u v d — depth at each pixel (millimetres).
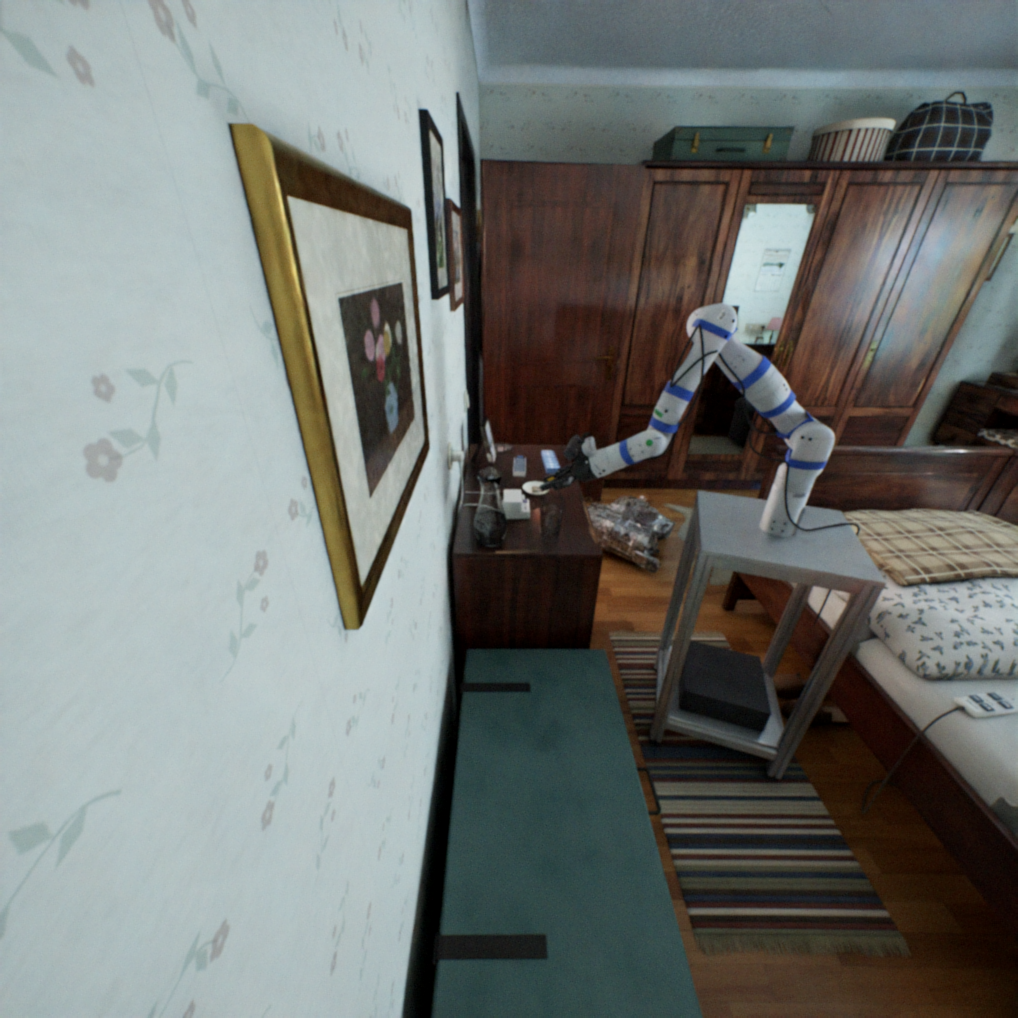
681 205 2624
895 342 3015
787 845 1413
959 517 1814
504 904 875
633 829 991
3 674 148
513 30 2350
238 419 275
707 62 2703
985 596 1423
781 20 2236
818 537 1323
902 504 2041
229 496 266
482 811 1018
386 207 554
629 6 2118
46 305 161
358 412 461
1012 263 3382
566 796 1048
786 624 1673
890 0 2075
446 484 1313
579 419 3035
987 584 1464
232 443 269
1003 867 1071
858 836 1446
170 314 219
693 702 1616
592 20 2242
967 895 1323
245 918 290
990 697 1261
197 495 239
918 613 1405
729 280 2811
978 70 2826
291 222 308
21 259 153
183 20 230
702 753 1665
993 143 3035
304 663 370
